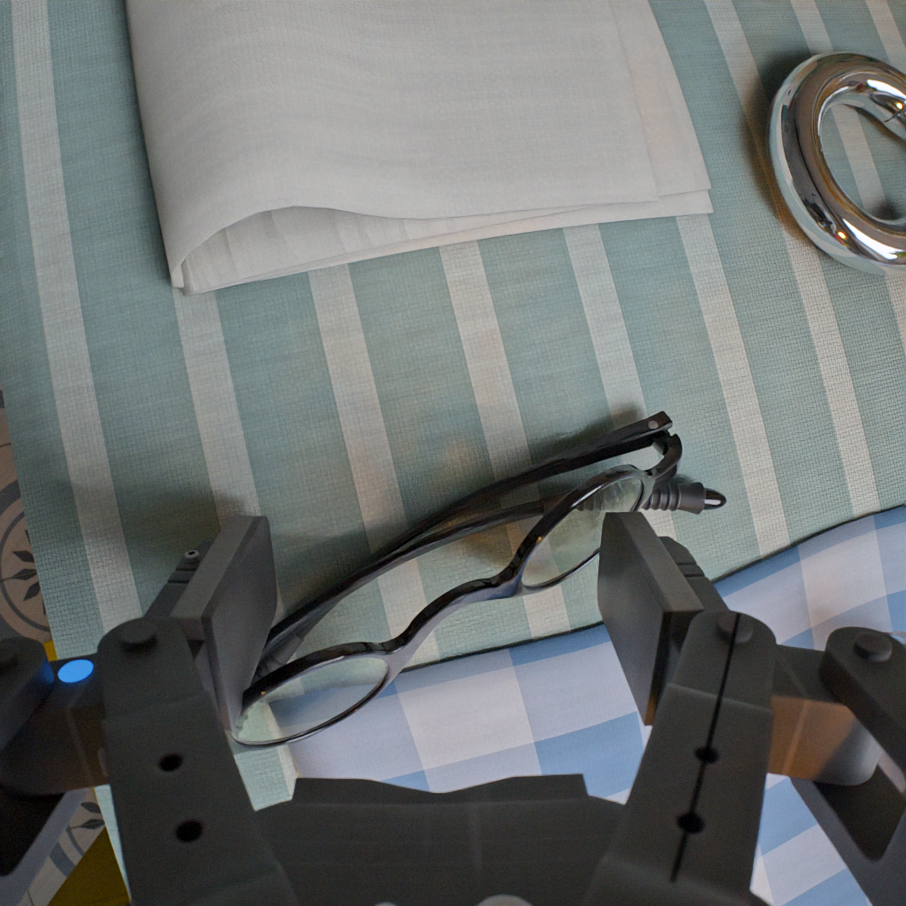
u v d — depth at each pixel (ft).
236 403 0.461
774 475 0.517
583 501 0.393
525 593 0.447
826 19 0.561
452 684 0.465
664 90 0.513
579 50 0.501
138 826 0.174
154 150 0.423
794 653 0.299
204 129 0.399
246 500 0.458
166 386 0.455
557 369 0.496
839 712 0.266
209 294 0.463
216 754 0.202
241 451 0.460
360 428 0.473
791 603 0.507
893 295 0.547
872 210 0.550
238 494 0.458
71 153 0.455
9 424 0.446
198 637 0.312
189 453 0.455
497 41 0.490
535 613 0.482
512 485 0.472
